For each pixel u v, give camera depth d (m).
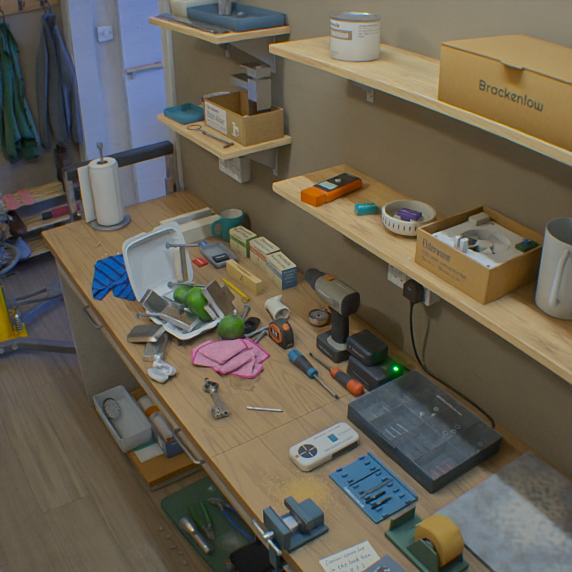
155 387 1.648
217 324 1.848
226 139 1.875
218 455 1.456
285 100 1.848
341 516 1.310
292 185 1.600
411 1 1.317
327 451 1.428
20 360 3.089
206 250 2.208
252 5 1.822
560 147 0.894
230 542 2.206
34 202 3.519
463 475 1.389
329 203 1.515
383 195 1.549
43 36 3.232
